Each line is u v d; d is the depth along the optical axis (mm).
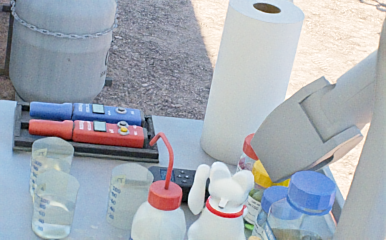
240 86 1454
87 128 1458
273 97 1468
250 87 1451
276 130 1215
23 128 1479
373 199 902
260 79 1445
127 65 3652
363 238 901
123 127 1466
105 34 3046
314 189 1133
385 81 910
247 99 1460
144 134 1475
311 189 1132
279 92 1472
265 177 1313
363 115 1175
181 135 1561
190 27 4085
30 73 3052
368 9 4676
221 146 1501
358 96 1165
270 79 1449
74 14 2958
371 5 4734
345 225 910
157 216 1150
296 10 1467
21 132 1468
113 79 3528
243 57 1435
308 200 1129
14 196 1327
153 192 1146
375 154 906
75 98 3093
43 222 1243
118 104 3366
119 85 3494
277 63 1440
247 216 1348
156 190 1149
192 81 3631
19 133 1444
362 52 4182
